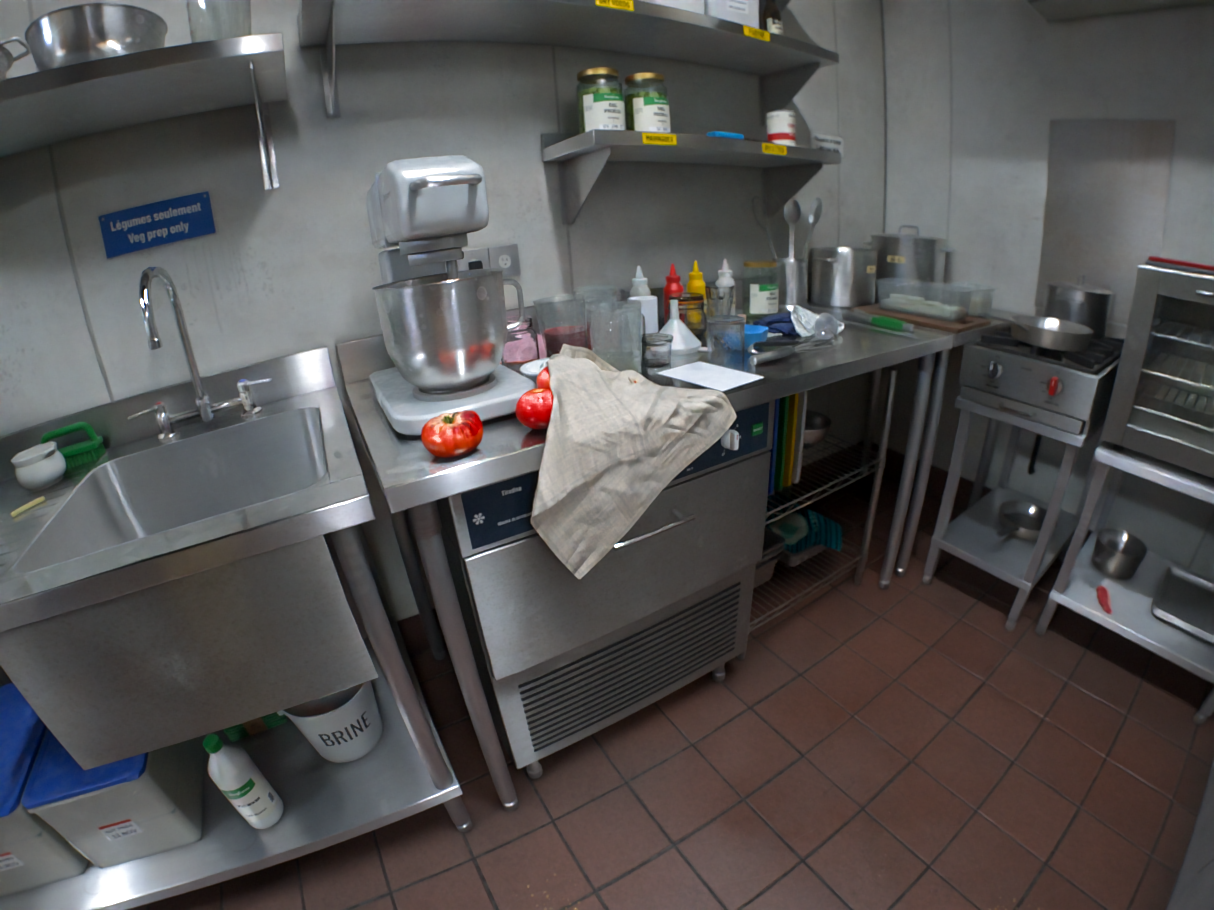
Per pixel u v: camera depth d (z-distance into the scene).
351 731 0.986
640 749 1.250
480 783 1.176
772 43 1.188
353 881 0.924
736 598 1.259
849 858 0.911
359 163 1.082
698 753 1.222
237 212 0.984
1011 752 1.047
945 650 1.407
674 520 1.026
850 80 1.714
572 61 1.228
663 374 1.065
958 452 1.479
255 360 1.114
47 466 0.766
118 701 0.559
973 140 1.595
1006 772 1.005
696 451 0.929
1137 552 1.303
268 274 1.067
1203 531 1.209
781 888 0.879
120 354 0.943
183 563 0.564
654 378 1.045
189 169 0.897
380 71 1.022
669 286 1.435
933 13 1.506
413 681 1.249
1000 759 1.039
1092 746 0.989
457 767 1.220
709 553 1.115
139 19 0.589
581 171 1.251
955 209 1.764
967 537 1.594
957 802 0.969
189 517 1.008
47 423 0.873
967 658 1.361
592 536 0.878
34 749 0.690
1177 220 1.085
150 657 0.572
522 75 1.183
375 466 0.752
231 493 1.045
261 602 0.637
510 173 1.267
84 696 0.531
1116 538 1.378
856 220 1.970
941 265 1.744
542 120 1.254
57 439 0.895
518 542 0.863
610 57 1.271
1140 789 0.842
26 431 0.849
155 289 0.944
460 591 0.950
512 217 1.313
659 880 0.930
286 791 0.937
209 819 0.850
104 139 0.778
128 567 0.527
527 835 1.046
